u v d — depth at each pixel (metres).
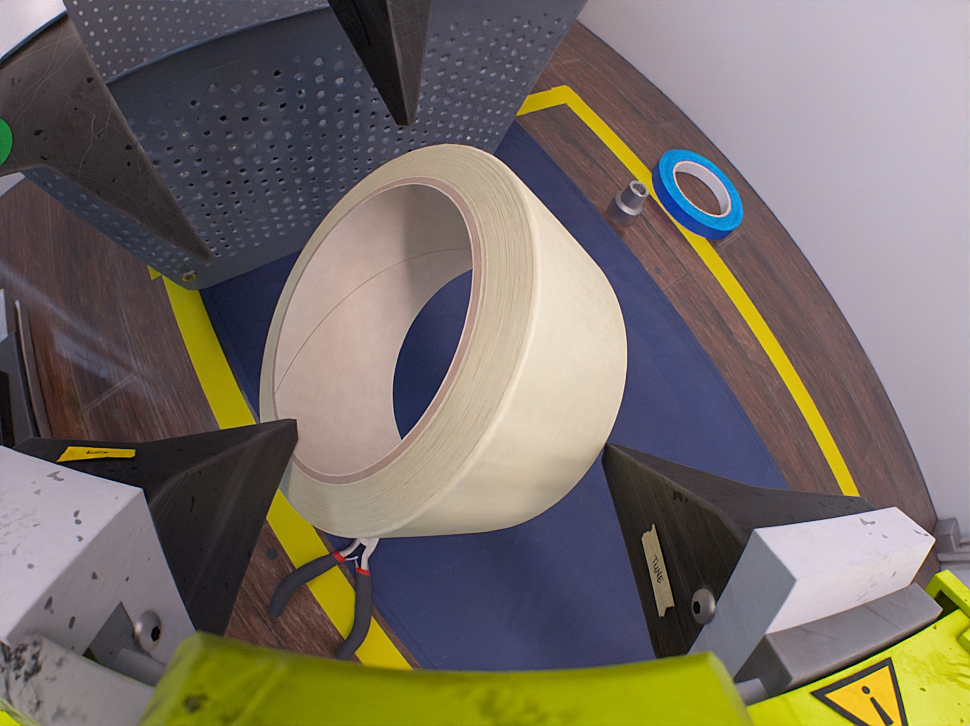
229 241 0.260
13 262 0.265
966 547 0.341
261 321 0.308
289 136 0.200
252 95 0.158
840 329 0.449
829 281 0.457
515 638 0.274
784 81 0.367
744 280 0.428
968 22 0.149
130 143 0.054
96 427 0.253
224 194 0.213
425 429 0.080
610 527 0.314
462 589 0.279
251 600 0.247
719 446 0.355
